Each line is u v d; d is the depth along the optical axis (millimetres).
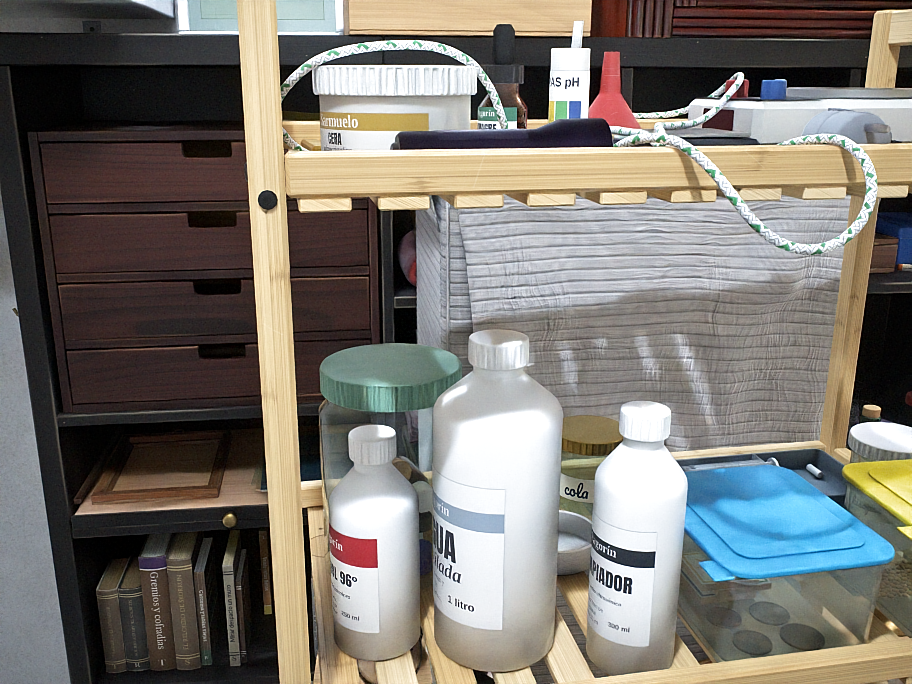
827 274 1032
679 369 1039
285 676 489
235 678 1519
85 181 1270
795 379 1063
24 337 1309
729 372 1041
